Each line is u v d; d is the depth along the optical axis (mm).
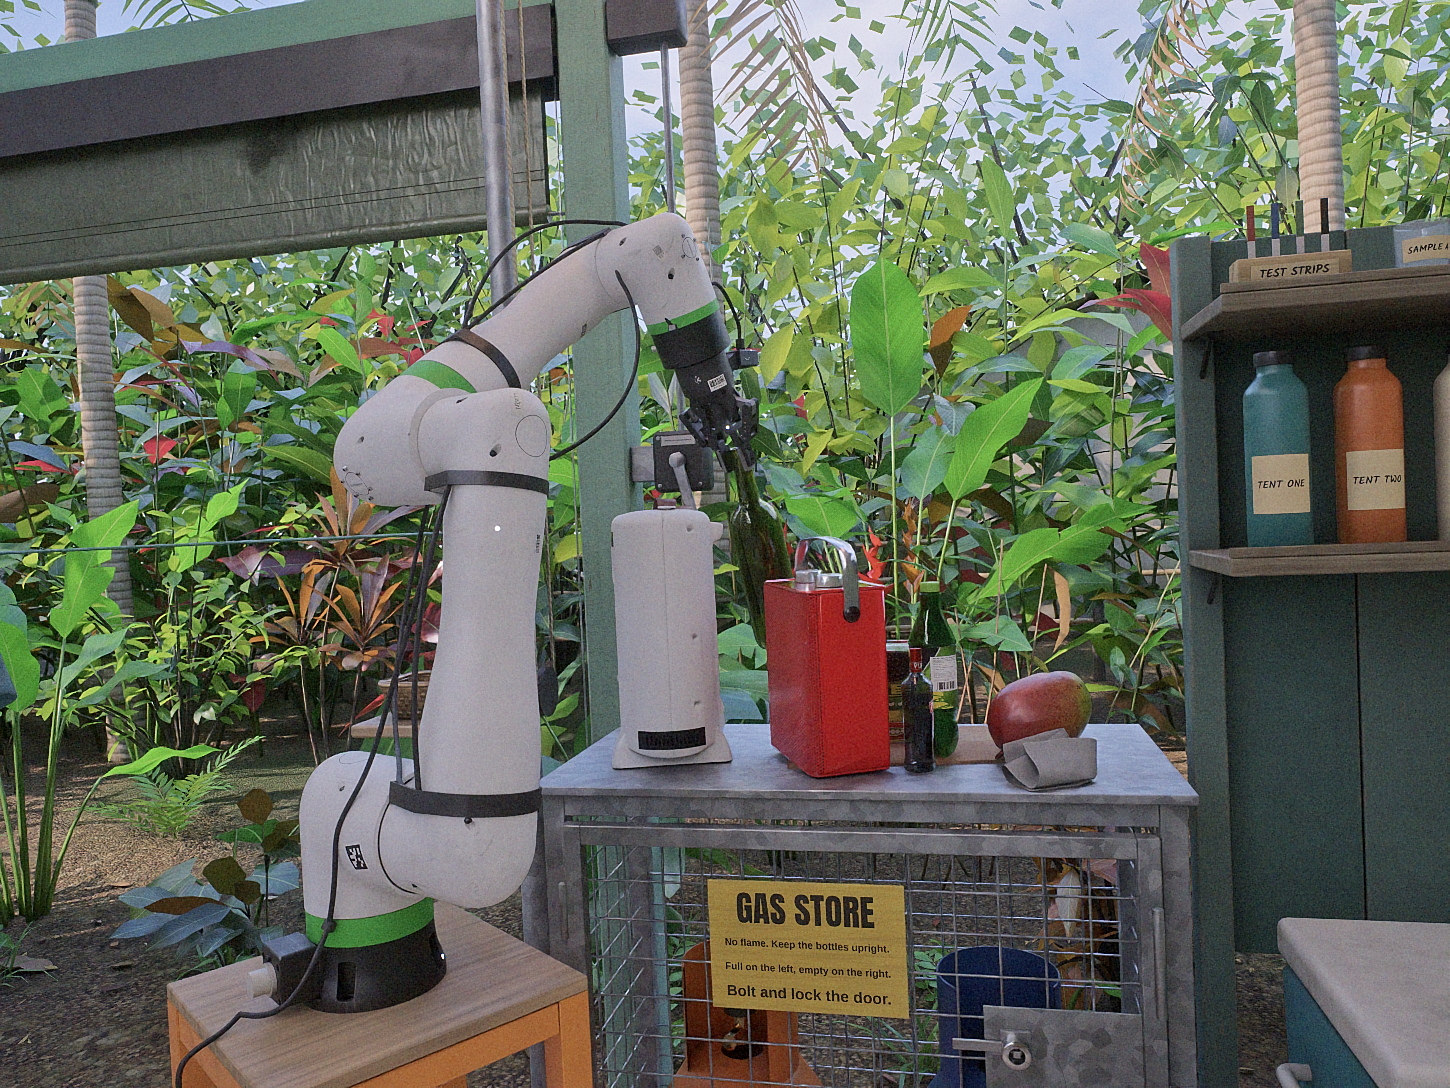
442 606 1042
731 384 1425
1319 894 1448
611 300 1409
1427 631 1408
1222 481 1458
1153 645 3949
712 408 1437
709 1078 1293
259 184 1890
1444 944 1199
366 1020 1060
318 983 1086
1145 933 1160
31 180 1998
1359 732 1438
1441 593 1402
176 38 1881
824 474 5286
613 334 1714
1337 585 1430
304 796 1122
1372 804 1430
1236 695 1463
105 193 1963
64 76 1937
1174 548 4087
